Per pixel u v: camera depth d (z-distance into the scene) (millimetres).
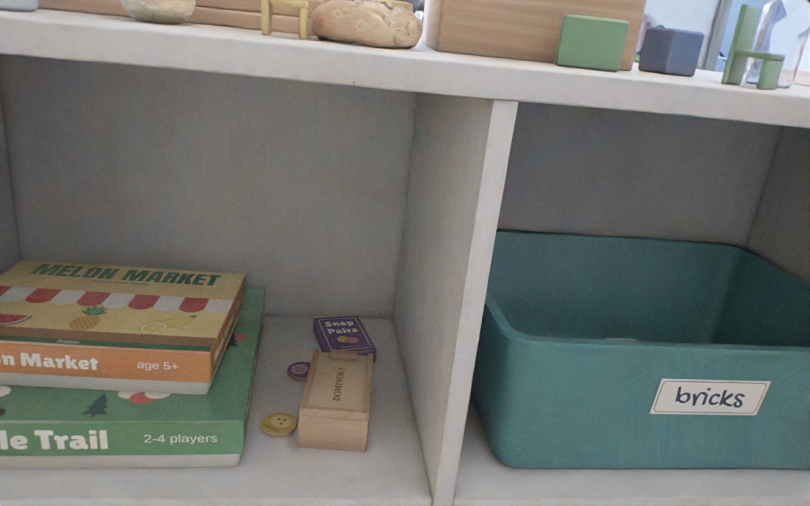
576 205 839
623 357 549
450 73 412
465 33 514
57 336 549
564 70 434
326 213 803
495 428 596
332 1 465
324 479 559
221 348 602
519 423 572
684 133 818
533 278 828
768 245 844
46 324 567
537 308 841
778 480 623
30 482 521
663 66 536
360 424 587
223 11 538
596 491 581
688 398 577
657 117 806
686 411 584
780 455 626
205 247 801
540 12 511
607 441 592
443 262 558
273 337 787
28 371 546
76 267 687
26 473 530
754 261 811
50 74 706
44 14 441
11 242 752
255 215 793
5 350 538
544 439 583
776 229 830
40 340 540
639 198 845
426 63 408
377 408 667
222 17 540
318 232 811
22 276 653
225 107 741
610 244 827
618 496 578
